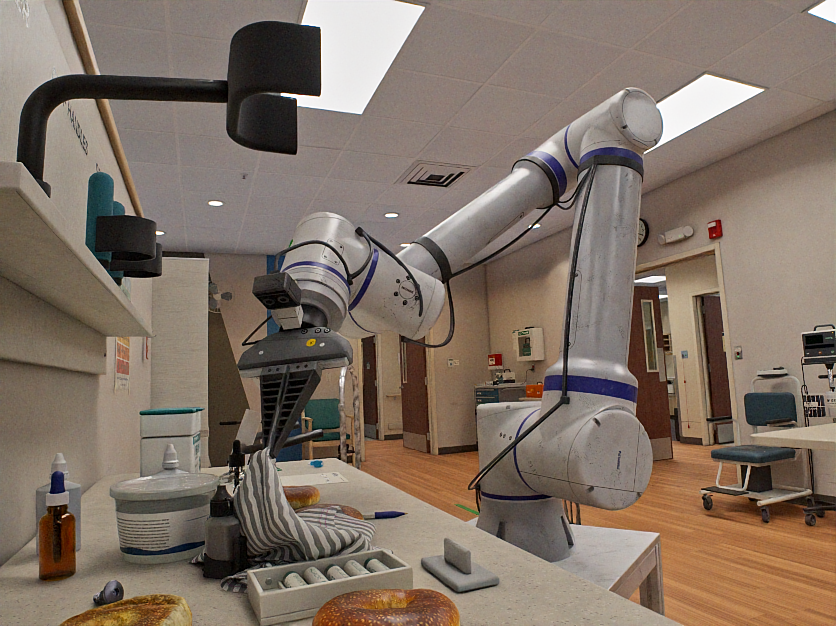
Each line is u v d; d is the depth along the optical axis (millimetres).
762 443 1670
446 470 6707
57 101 487
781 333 4268
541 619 402
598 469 837
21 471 655
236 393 7274
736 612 2341
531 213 6235
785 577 2688
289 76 496
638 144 986
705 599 2508
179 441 1061
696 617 2327
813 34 2951
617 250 950
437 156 4541
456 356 8494
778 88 3554
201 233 6454
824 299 3950
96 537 672
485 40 2980
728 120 4026
